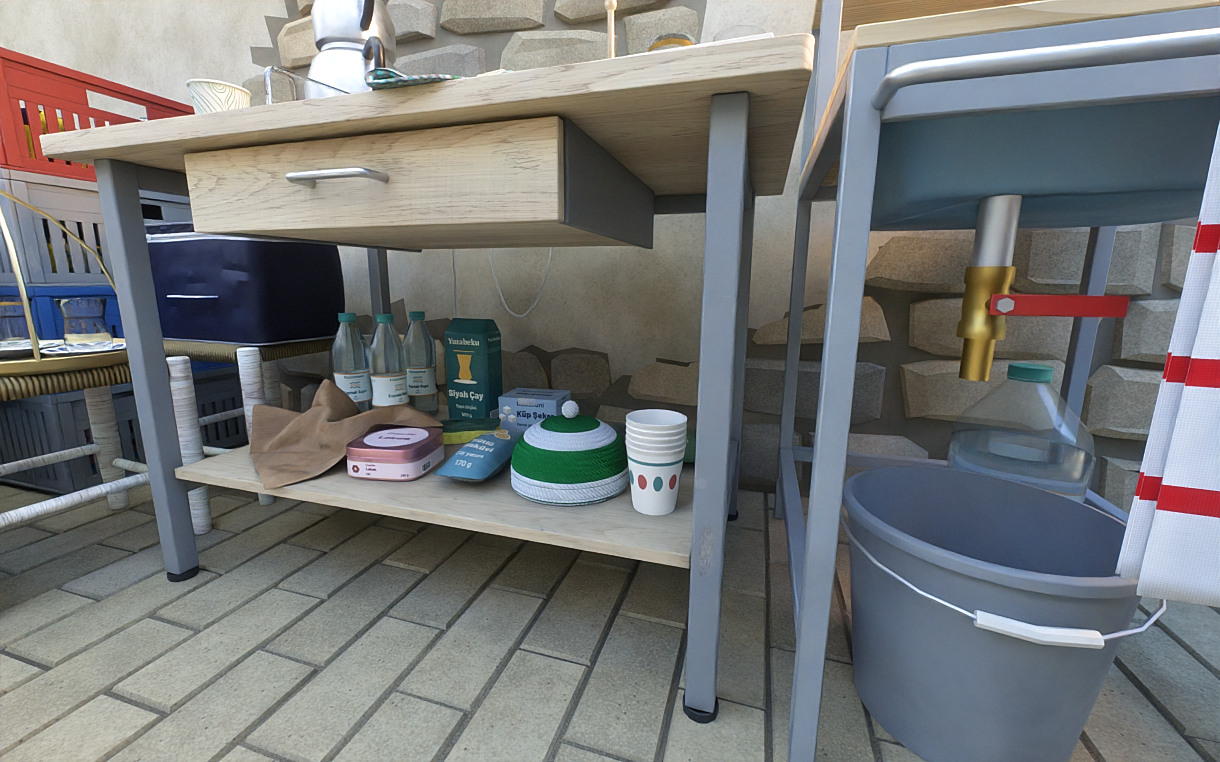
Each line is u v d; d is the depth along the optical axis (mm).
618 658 595
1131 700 539
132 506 986
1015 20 315
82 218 1000
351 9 808
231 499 1019
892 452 958
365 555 814
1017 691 412
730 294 425
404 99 453
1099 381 842
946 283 881
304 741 486
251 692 543
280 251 974
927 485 602
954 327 894
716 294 429
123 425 1087
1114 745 486
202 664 582
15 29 1490
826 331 388
